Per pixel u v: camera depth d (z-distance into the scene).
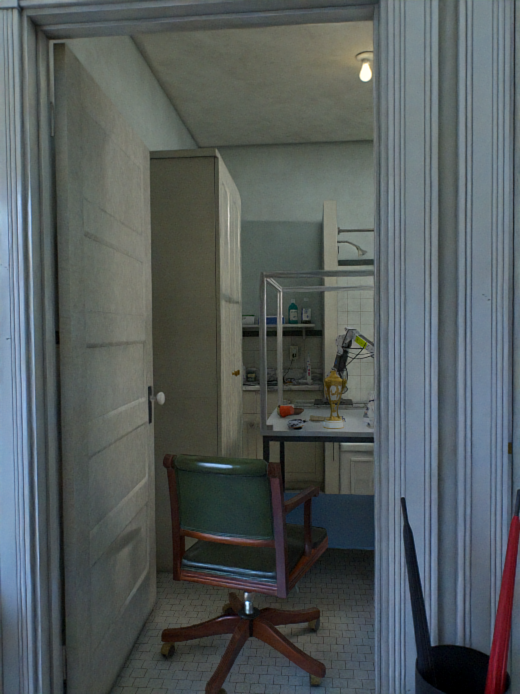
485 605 1.315
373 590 2.570
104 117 1.826
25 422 1.404
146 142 3.159
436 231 1.291
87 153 1.691
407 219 1.301
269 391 4.158
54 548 1.495
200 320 2.729
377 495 1.392
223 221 2.837
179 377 2.749
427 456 1.312
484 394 1.299
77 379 1.579
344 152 4.517
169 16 1.398
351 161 4.515
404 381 1.313
